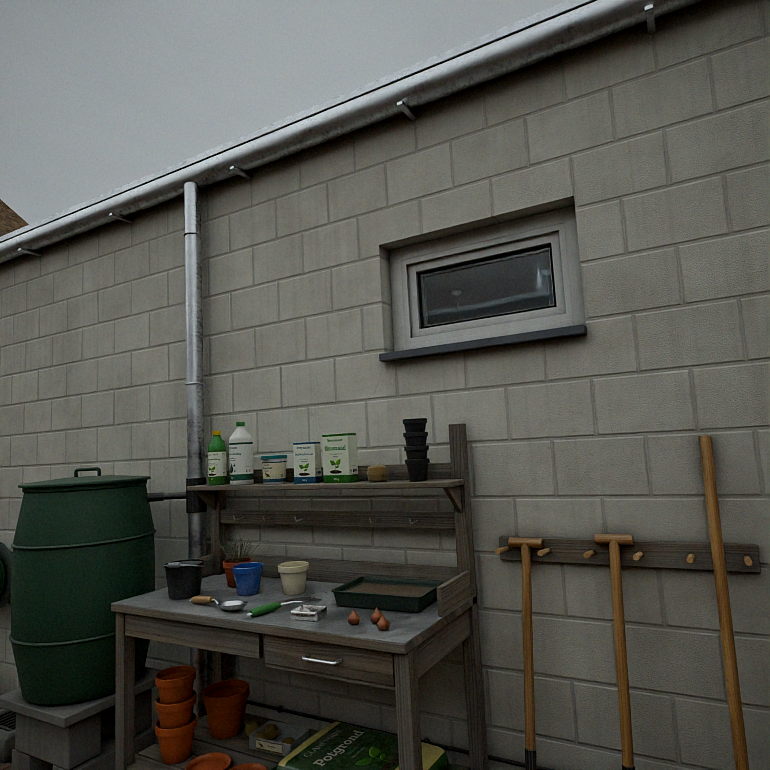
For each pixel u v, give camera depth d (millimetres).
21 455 3621
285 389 2601
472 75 2145
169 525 2909
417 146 2352
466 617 1983
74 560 2351
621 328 1909
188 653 2777
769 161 1736
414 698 1582
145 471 3030
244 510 2571
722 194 1791
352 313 2450
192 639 1993
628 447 1871
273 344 2656
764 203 1734
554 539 1944
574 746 1884
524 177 2115
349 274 2473
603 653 1862
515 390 2072
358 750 1948
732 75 1802
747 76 1782
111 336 3259
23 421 3639
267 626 1803
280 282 2663
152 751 2224
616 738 1824
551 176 2065
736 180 1775
